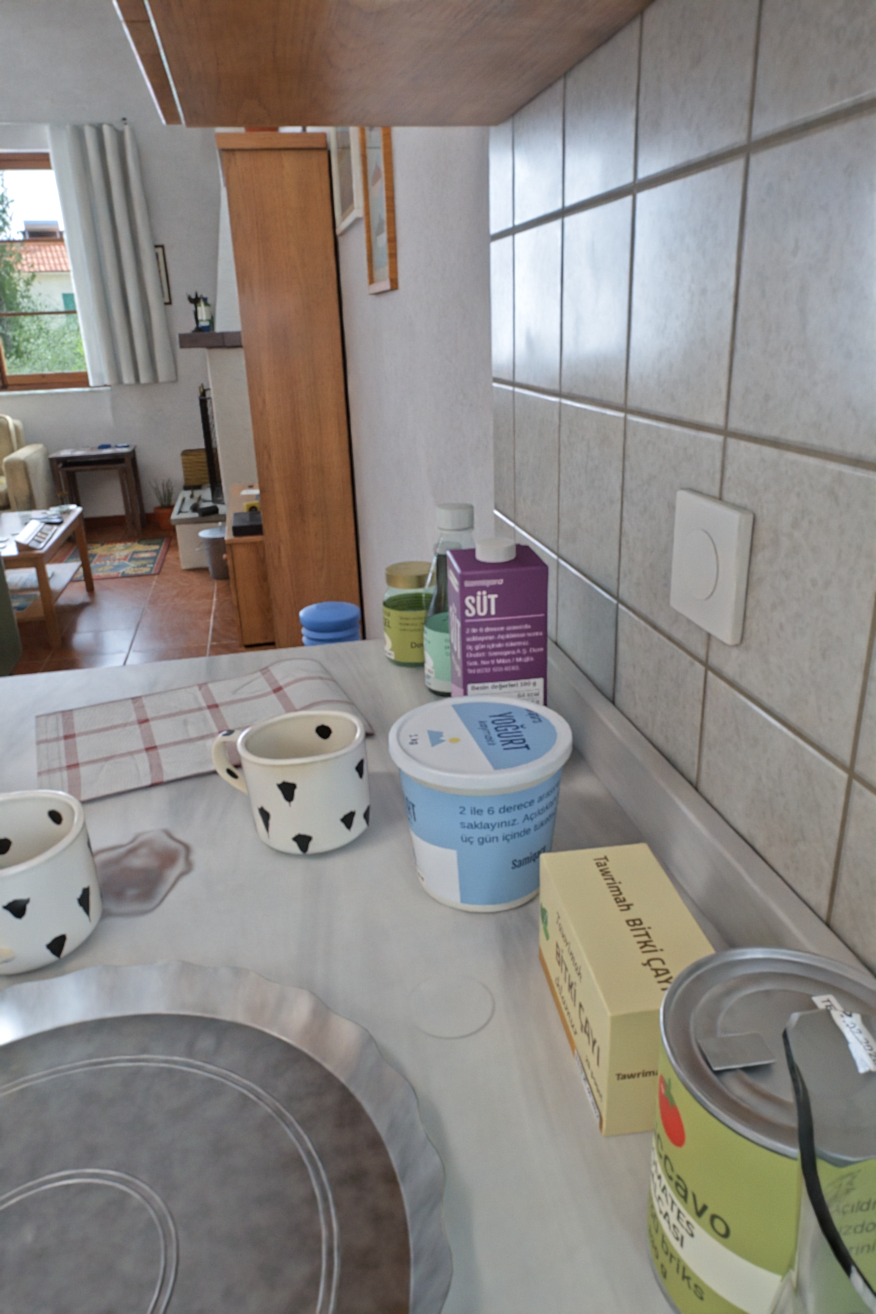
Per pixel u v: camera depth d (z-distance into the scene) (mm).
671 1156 328
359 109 792
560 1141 419
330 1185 399
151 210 5461
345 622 1233
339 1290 356
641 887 478
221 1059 470
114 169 5213
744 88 465
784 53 429
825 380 425
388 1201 391
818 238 419
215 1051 476
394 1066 465
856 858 441
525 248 849
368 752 804
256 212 2347
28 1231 384
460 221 1084
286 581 2717
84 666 3554
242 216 2344
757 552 501
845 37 386
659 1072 339
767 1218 295
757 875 510
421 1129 398
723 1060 316
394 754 563
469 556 694
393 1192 395
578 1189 396
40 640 3876
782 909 480
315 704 867
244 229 2356
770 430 475
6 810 585
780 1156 284
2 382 5677
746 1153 291
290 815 628
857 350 400
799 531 459
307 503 2645
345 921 579
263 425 2542
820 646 451
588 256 698
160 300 5559
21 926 523
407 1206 387
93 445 5873
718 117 493
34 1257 373
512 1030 485
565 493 810
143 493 6043
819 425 433
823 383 427
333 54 626
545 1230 379
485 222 975
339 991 519
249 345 2459
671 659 626
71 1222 387
